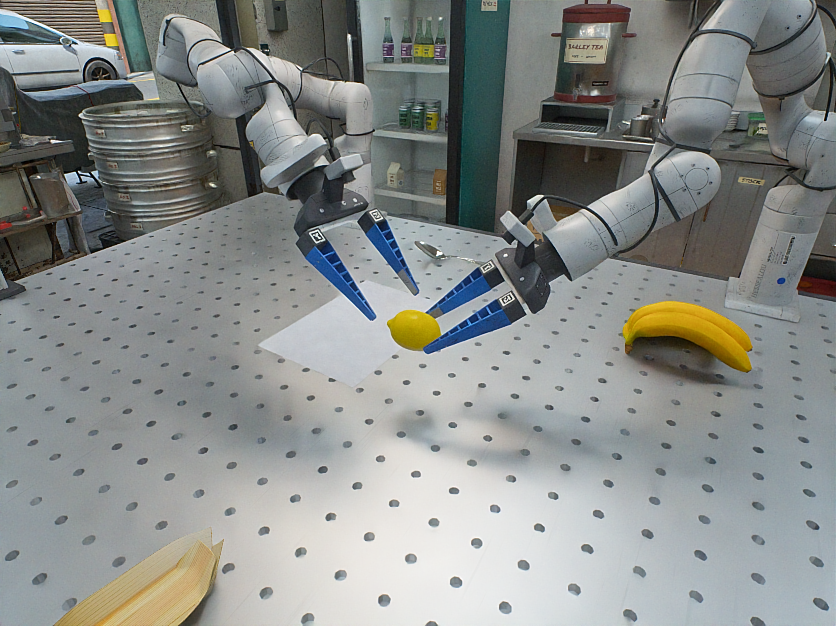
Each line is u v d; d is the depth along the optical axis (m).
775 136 0.858
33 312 0.980
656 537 0.552
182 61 0.901
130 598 0.494
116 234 2.909
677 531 0.558
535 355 0.850
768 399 0.750
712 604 0.489
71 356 0.852
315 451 0.663
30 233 2.610
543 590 0.502
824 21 2.183
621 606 0.488
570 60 2.395
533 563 0.526
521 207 2.799
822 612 0.482
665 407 0.735
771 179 2.056
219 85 0.678
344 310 0.982
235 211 1.487
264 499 0.598
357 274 1.120
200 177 2.791
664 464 0.642
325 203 0.676
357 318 0.955
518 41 2.777
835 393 0.761
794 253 0.906
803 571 0.518
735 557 0.531
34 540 0.552
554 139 2.371
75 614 0.463
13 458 0.655
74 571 0.521
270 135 0.676
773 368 0.816
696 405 0.739
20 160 2.408
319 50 3.011
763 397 0.754
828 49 2.215
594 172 2.864
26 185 2.546
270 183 0.640
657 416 0.719
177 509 0.586
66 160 4.289
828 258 2.097
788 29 0.679
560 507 0.586
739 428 0.697
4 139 2.513
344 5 3.114
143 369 0.820
